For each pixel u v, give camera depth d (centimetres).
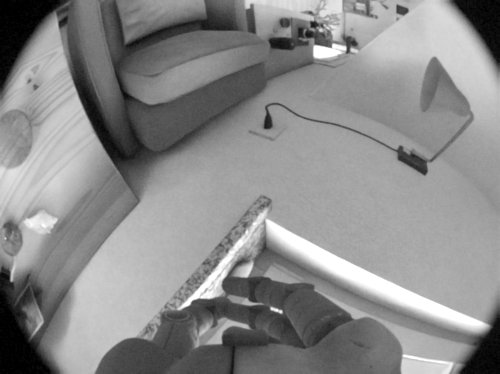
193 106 42.0
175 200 38.3
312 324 7.6
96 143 23.3
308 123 54.5
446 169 39.0
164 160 47.7
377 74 43.5
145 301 24.0
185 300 22.1
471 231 22.7
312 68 107.6
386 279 23.6
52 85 10.0
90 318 18.7
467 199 29.5
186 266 28.8
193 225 34.1
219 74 38.9
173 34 44.3
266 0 102.8
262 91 74.4
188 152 48.8
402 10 145.1
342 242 29.7
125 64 30.7
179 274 27.8
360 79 49.4
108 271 26.9
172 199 38.5
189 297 22.5
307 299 10.7
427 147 45.8
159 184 41.8
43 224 13.7
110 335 17.7
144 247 31.1
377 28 235.2
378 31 240.4
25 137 8.6
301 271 39.7
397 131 52.6
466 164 33.1
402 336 21.3
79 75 29.9
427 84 20.8
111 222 32.1
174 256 30.0
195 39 34.9
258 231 34.0
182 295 22.6
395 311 27.9
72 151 19.0
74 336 13.9
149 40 39.0
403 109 45.1
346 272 29.8
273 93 72.2
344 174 39.9
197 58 31.3
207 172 43.0
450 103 14.8
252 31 60.2
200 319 14.2
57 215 18.6
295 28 77.6
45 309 12.4
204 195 38.6
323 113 59.0
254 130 50.9
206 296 27.1
